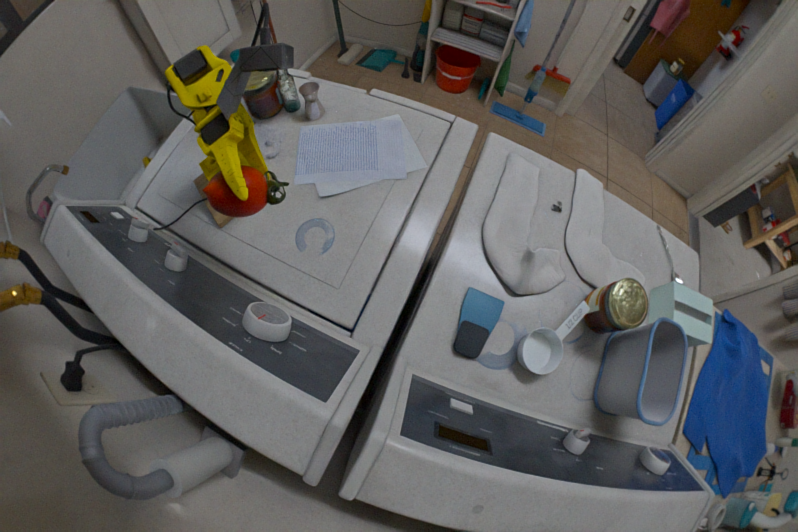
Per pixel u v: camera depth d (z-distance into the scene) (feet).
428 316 1.585
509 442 1.066
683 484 0.804
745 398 1.265
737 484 0.958
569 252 1.697
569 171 1.930
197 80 0.852
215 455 0.939
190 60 0.744
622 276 1.658
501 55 4.830
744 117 2.819
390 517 1.284
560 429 1.273
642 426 1.340
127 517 0.432
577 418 1.391
